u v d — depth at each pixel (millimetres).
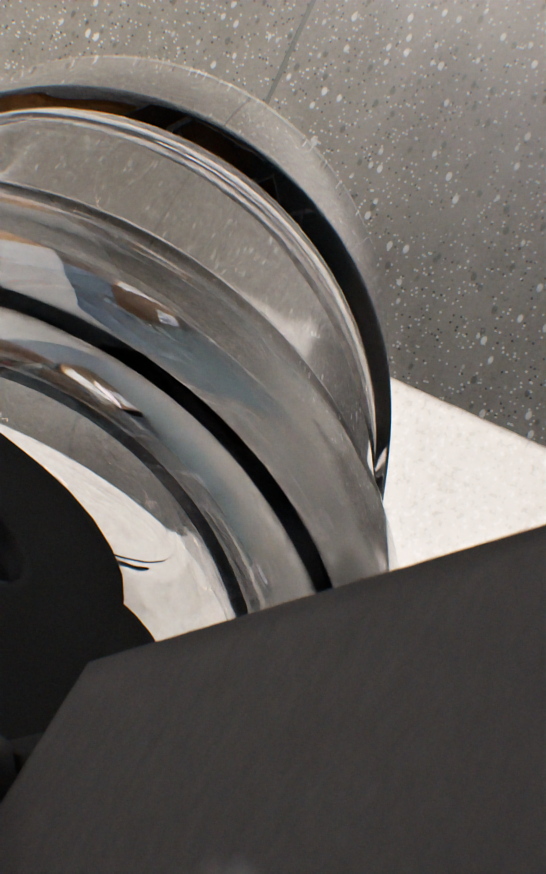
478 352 1368
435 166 1396
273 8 1455
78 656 80
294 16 1448
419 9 1416
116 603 86
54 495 89
